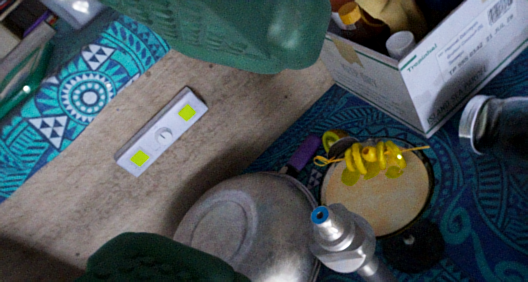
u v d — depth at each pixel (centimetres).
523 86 49.2
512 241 39.4
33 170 47.3
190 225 55.6
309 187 59.0
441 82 47.9
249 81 62.0
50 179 53.8
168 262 7.4
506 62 52.2
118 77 47.1
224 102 61.6
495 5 45.4
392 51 45.3
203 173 66.1
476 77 50.7
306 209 50.9
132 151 54.8
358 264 19.4
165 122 55.2
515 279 37.2
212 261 7.5
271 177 56.1
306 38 6.0
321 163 60.6
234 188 55.0
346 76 61.8
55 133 46.2
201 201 57.5
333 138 57.2
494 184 43.9
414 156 35.5
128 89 53.2
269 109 66.5
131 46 46.0
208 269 7.3
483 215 42.4
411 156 35.7
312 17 6.0
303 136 66.7
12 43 311.6
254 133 67.4
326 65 66.4
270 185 53.6
